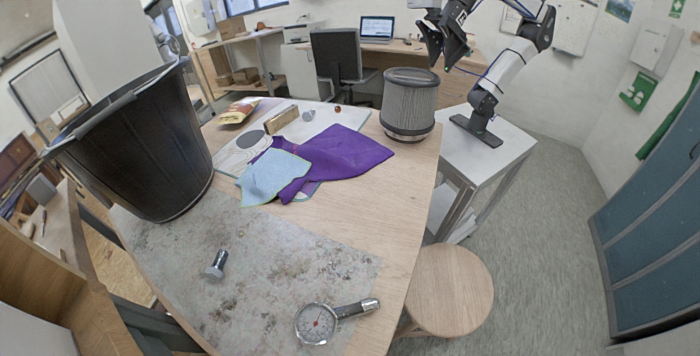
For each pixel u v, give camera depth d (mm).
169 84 248
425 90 382
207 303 247
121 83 942
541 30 319
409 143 483
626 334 384
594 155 1361
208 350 200
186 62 280
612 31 723
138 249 304
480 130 574
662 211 380
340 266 291
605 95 1111
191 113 332
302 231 335
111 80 860
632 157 847
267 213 363
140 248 306
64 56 820
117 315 146
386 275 278
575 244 915
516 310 751
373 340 218
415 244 308
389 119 456
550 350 567
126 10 726
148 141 237
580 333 563
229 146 524
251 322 233
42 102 754
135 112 201
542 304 735
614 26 683
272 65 2695
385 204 365
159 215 318
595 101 1217
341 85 1657
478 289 491
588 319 592
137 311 258
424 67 1835
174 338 252
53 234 194
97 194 988
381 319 236
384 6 1647
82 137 147
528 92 1602
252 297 258
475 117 558
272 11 2051
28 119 642
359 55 1404
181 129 299
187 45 2918
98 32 623
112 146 188
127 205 266
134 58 961
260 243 321
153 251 304
